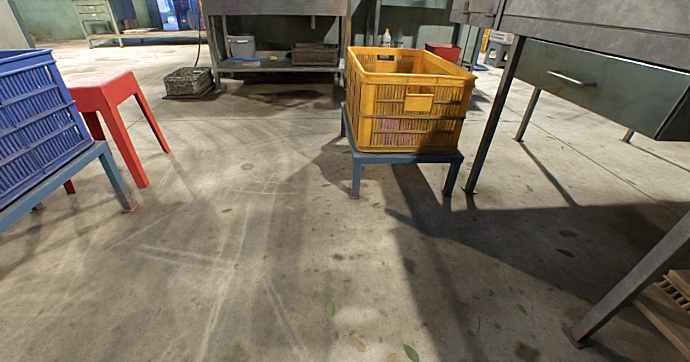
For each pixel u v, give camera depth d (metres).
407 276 0.836
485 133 1.068
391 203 1.136
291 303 0.750
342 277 0.828
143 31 4.600
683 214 1.111
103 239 0.909
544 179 1.325
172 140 1.562
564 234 0.998
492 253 0.917
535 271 0.853
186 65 3.306
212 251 0.892
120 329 0.658
